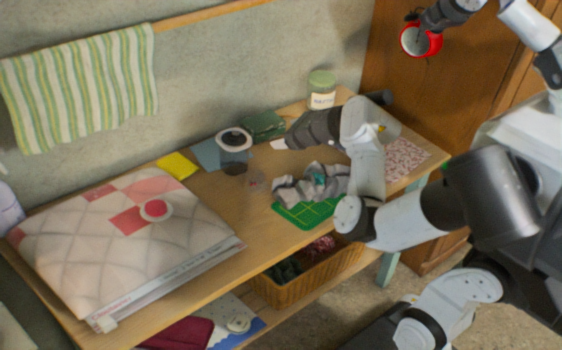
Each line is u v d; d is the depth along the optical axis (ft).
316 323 6.877
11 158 3.903
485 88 5.145
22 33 3.378
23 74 2.978
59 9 3.434
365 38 5.826
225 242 4.259
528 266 3.235
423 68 5.531
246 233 4.434
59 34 3.540
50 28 3.475
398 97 5.998
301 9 4.886
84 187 4.546
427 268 7.465
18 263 3.952
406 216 2.793
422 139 5.581
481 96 5.226
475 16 4.804
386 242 3.000
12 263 3.946
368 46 5.891
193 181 4.739
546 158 2.636
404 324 4.661
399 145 5.456
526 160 2.665
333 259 6.028
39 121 3.225
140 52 3.382
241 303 6.090
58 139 3.421
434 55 5.346
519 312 7.435
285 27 4.899
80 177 4.447
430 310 4.514
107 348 3.616
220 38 4.474
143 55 3.411
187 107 4.736
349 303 7.147
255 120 5.162
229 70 4.783
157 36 4.053
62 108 3.270
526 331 7.242
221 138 4.561
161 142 4.804
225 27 4.433
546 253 3.071
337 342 6.739
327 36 5.378
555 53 2.540
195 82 4.608
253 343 6.571
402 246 3.004
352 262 6.566
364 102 3.512
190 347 5.459
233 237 4.303
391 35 5.585
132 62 3.397
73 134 3.447
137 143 4.621
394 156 5.331
